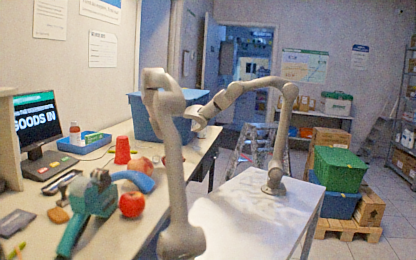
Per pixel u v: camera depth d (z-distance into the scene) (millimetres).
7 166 708
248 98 6913
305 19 4069
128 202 650
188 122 1303
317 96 4293
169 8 2731
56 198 720
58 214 618
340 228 1938
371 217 1897
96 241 559
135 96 1276
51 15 1015
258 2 4169
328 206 2023
